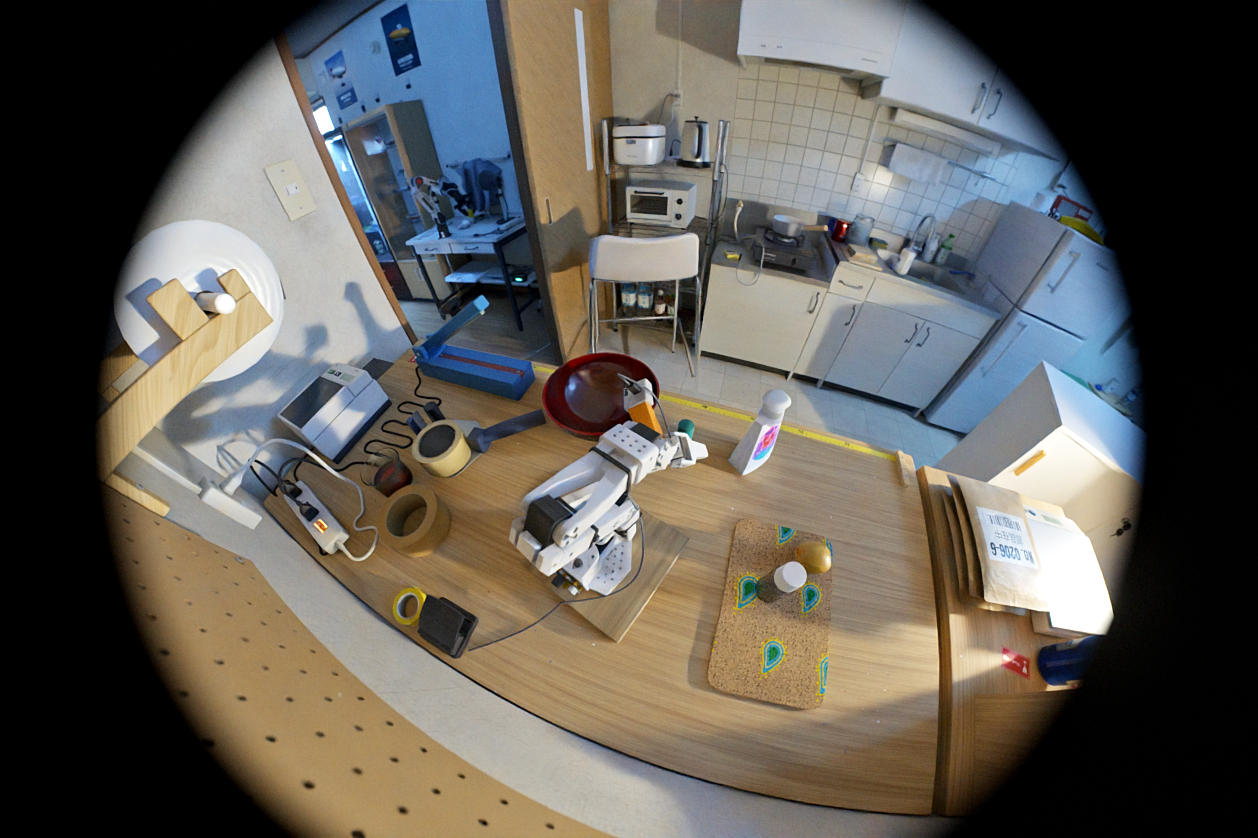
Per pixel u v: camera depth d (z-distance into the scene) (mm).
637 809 171
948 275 1237
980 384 1239
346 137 1566
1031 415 648
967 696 265
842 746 265
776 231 1374
